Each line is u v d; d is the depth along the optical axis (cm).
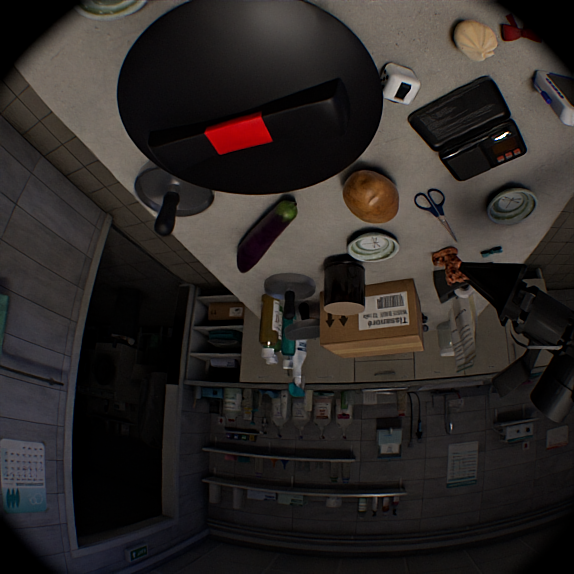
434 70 24.6
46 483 111.2
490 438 234.9
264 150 31.9
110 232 204.0
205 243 62.0
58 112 28.1
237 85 23.9
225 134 27.2
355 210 41.1
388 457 235.4
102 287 305.3
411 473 244.6
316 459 251.8
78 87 25.5
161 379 289.3
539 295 28.1
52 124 105.8
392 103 30.0
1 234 103.6
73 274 154.7
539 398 27.2
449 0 16.2
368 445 264.3
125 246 223.8
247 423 297.8
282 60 21.7
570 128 25.0
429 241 57.3
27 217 119.3
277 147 31.5
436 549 207.9
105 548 133.3
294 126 26.3
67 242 149.4
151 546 177.7
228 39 19.6
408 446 253.7
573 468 190.5
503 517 199.9
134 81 23.0
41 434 118.0
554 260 205.4
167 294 318.0
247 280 78.4
